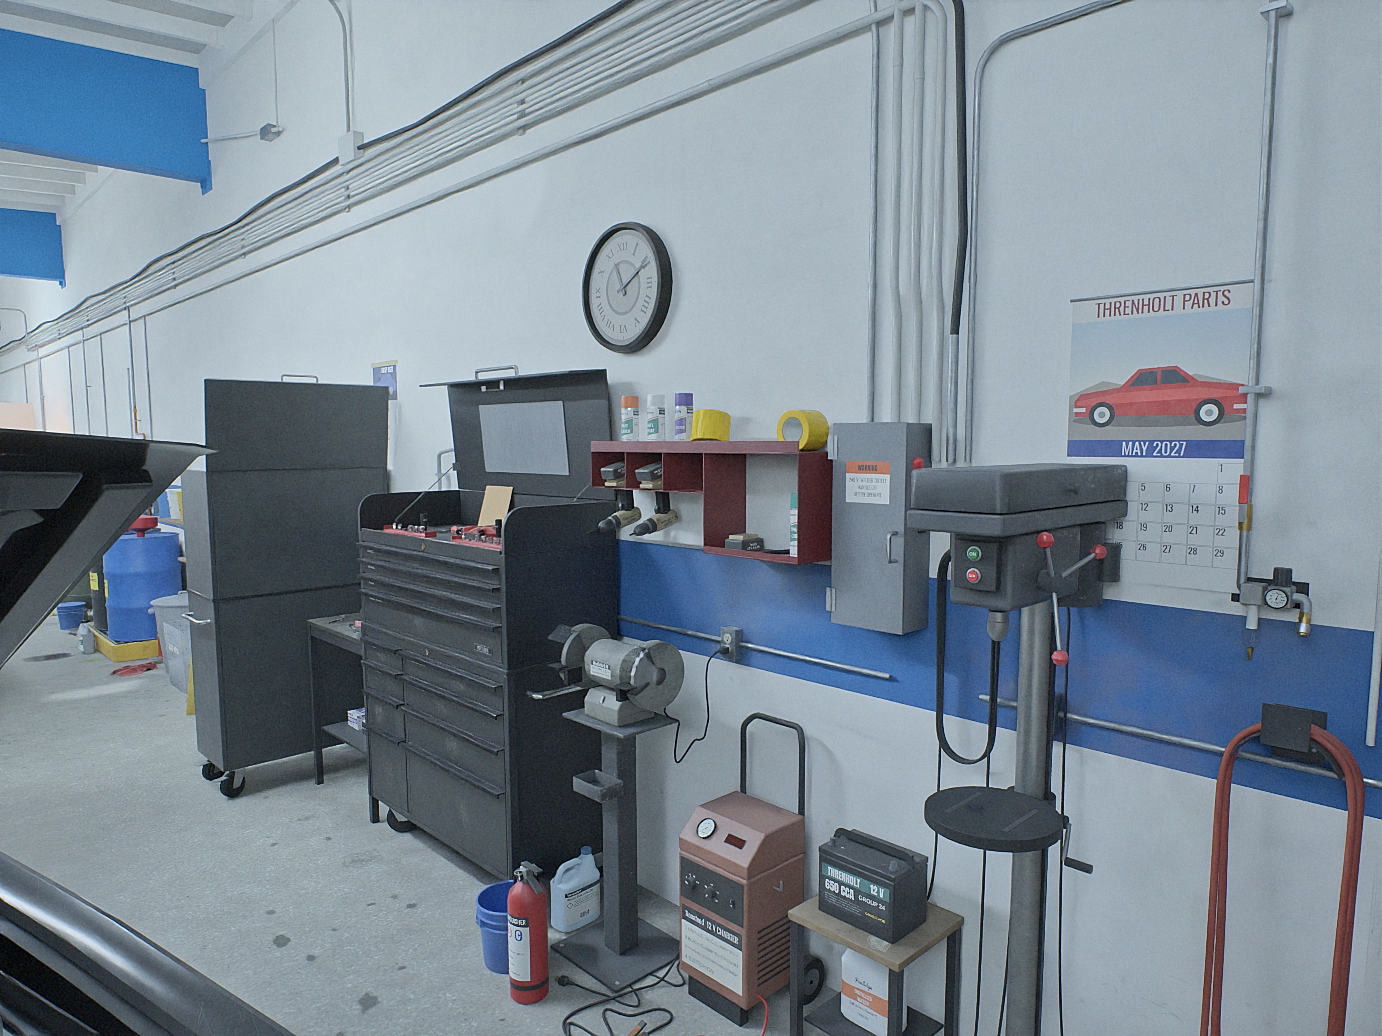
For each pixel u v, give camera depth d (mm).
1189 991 2187
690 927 2934
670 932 3362
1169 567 2147
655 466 3149
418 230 4661
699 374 3252
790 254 2911
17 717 5994
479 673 3422
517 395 3942
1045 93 2280
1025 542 1892
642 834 3686
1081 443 2276
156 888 3696
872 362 2695
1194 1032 2186
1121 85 2148
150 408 8712
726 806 2987
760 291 3015
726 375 3156
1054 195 2283
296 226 5676
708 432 2924
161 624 7017
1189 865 2167
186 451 1136
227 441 4441
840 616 2696
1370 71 1805
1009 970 2215
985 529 1771
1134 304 2160
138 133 6619
